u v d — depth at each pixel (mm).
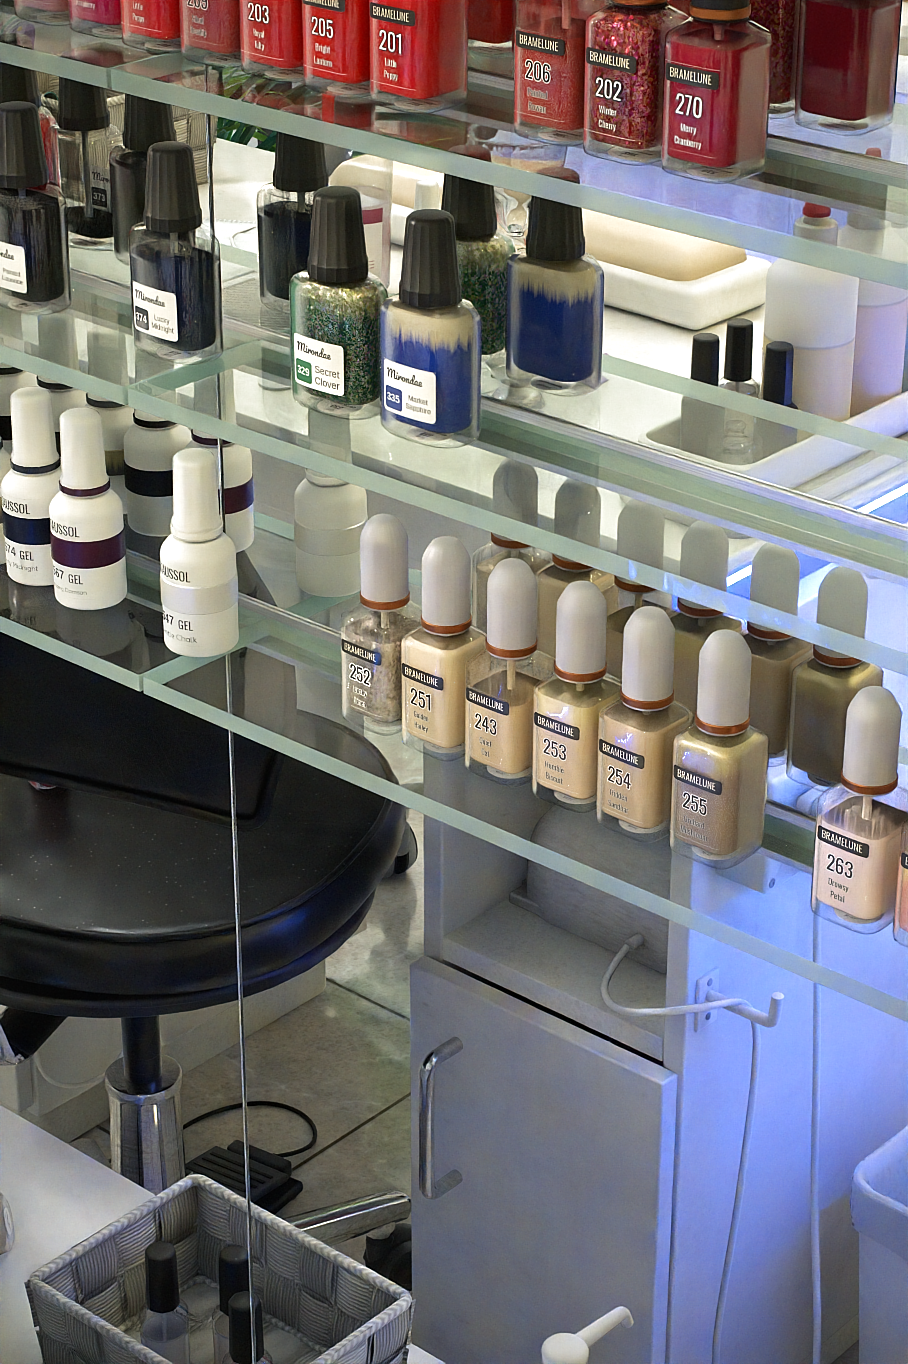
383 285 1012
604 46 881
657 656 962
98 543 1143
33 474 1160
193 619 1109
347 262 1000
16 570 1176
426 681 1029
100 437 1135
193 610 1106
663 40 877
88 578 1149
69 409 1135
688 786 966
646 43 872
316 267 1002
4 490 1164
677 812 974
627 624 965
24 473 1159
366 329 1007
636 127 883
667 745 975
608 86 885
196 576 1100
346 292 1002
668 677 969
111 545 1147
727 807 960
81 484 1137
